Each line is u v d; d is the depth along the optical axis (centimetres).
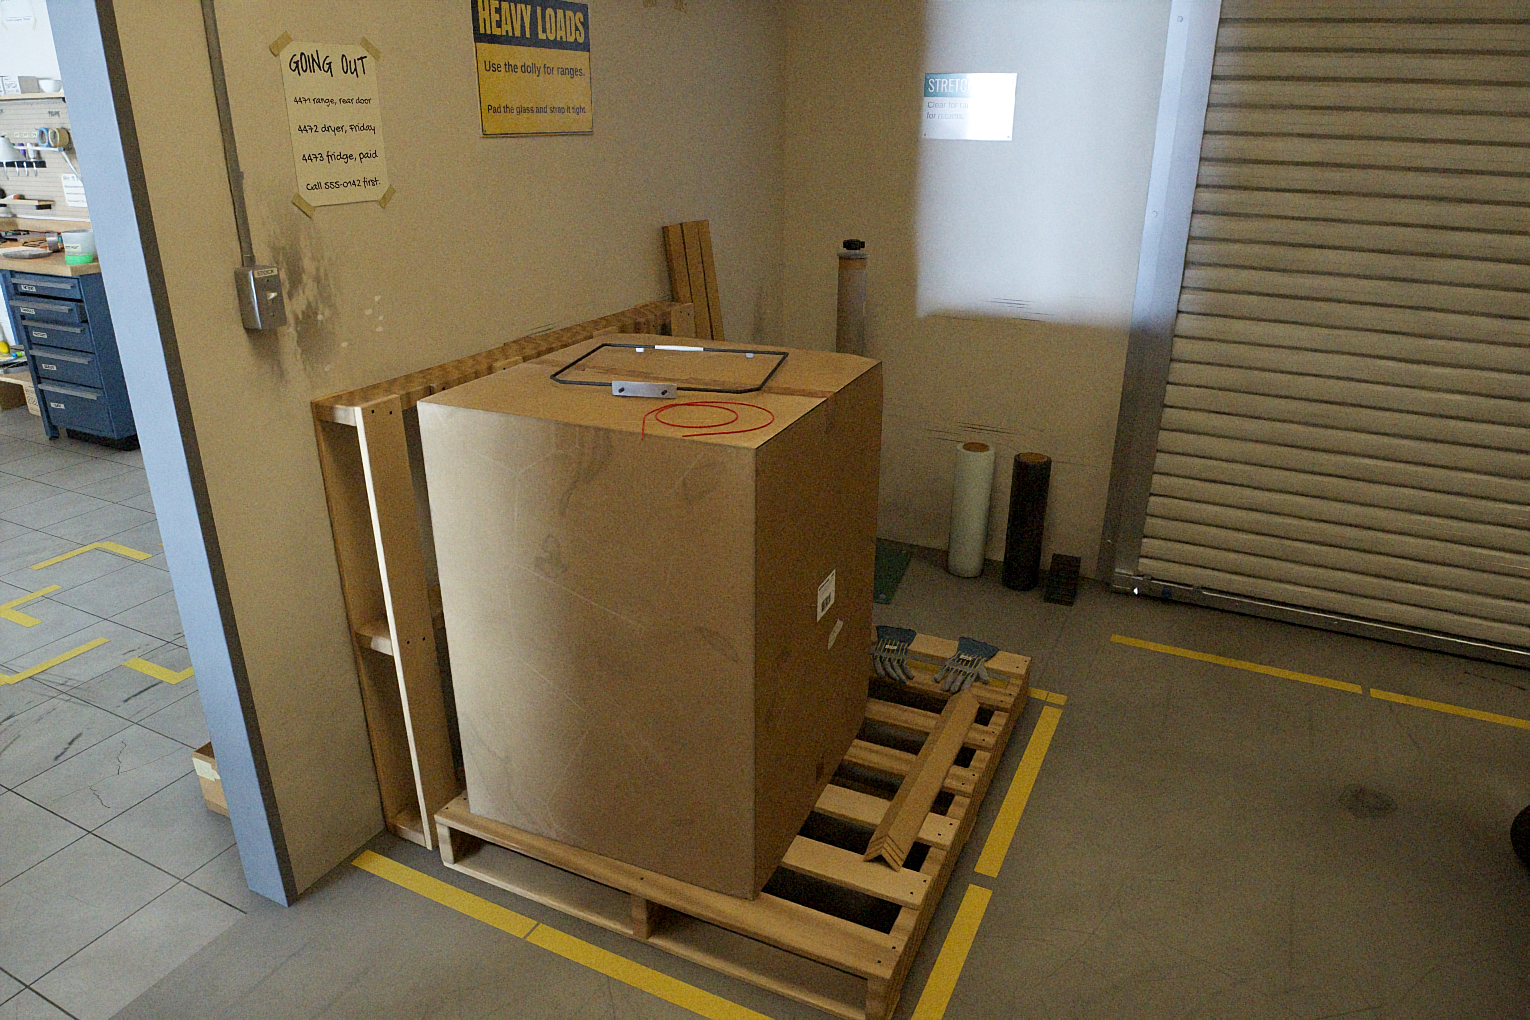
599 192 258.6
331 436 192.4
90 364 455.2
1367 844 222.9
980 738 237.8
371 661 211.1
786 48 337.4
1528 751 255.8
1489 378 275.3
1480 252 266.4
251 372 176.0
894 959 174.8
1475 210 263.8
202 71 157.8
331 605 201.7
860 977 188.3
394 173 197.2
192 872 211.5
